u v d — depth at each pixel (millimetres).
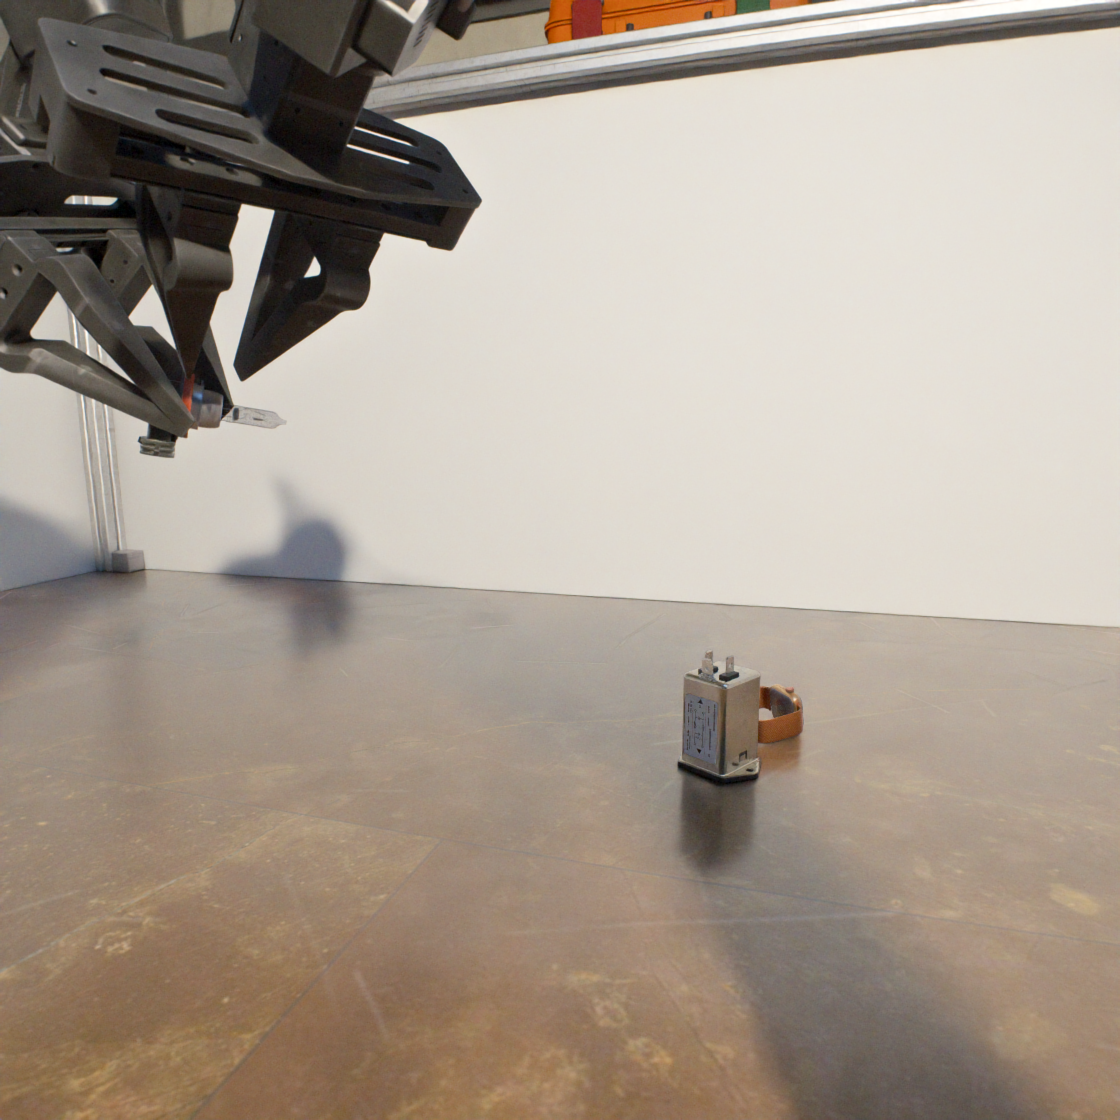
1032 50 653
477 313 849
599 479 840
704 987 266
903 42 682
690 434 802
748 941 290
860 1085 224
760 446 783
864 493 760
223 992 265
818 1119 213
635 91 758
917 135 692
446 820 382
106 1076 229
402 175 291
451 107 817
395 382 893
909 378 730
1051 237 674
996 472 721
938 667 606
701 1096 222
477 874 336
